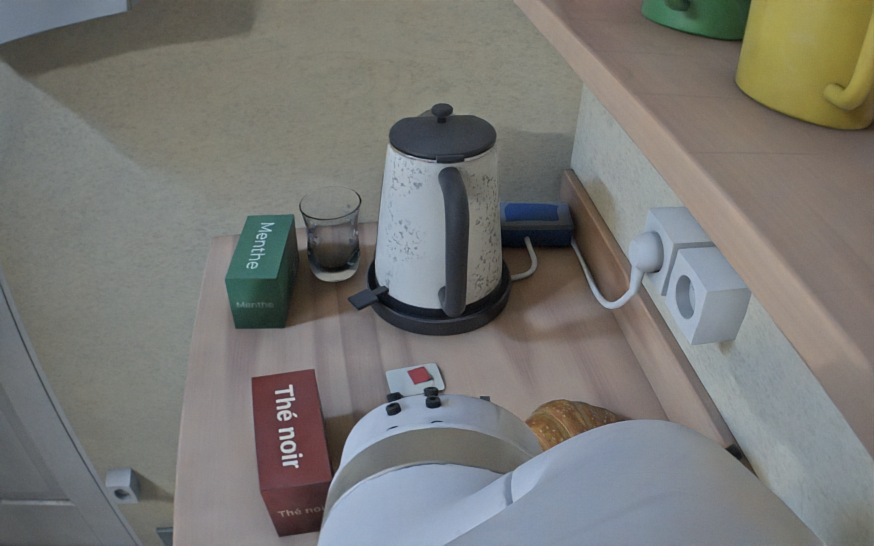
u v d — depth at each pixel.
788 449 0.550
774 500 0.077
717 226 0.239
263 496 0.493
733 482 0.074
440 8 0.791
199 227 0.850
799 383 0.530
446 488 0.160
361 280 0.834
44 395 0.892
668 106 0.292
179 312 0.919
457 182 0.651
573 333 0.820
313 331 0.747
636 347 0.797
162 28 0.656
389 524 0.146
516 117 0.930
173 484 1.136
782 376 0.552
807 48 0.285
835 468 0.491
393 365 0.729
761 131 0.288
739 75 0.325
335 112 0.830
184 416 0.609
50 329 0.828
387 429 0.209
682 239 0.624
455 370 0.740
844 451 0.480
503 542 0.055
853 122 0.307
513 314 0.830
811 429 0.518
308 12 0.729
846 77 0.289
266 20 0.713
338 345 0.738
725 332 0.608
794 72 0.294
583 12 0.406
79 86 0.643
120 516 1.140
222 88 0.743
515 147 0.961
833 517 0.494
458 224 0.642
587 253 0.927
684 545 0.053
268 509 0.505
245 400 0.646
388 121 0.867
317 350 0.725
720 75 0.342
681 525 0.057
